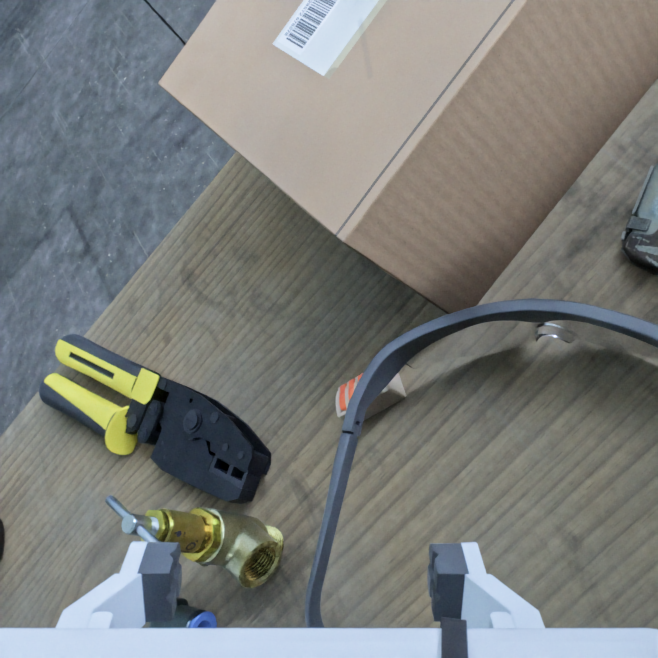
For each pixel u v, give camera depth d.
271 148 0.379
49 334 2.230
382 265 0.352
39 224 2.473
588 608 0.330
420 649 0.190
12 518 0.590
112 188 2.289
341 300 0.468
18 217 2.570
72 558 0.534
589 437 0.354
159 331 0.560
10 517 0.592
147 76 2.382
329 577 0.410
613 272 0.373
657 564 0.320
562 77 0.351
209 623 0.437
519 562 0.354
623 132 0.394
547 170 0.382
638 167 0.383
